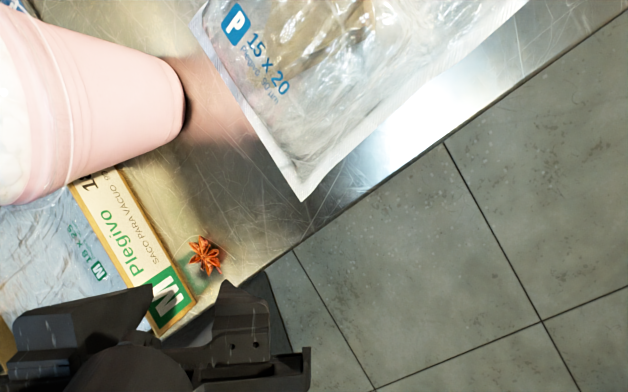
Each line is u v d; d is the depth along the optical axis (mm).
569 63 867
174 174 292
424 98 212
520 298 1051
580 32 178
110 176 302
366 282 1215
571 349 1037
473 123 975
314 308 1317
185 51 260
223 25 192
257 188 268
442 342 1174
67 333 164
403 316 1199
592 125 883
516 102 927
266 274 1354
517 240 1013
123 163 309
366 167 235
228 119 262
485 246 1048
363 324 1262
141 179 307
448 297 1127
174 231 309
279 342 1319
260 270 288
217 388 159
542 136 926
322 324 1323
